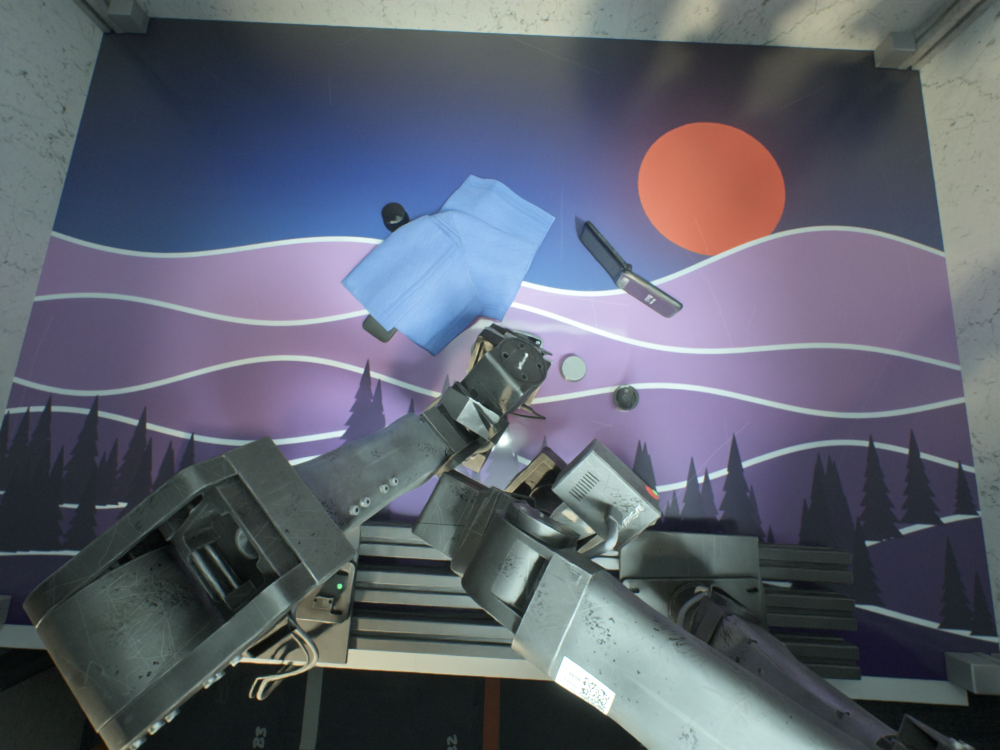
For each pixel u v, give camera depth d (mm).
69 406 642
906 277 678
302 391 646
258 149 719
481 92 738
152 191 705
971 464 627
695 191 705
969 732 1325
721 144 720
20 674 918
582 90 739
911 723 228
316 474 262
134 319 666
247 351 657
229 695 1335
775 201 702
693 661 198
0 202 621
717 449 631
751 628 386
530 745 1310
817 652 546
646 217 697
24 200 651
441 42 756
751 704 183
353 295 660
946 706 1338
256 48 754
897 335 662
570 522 324
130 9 727
